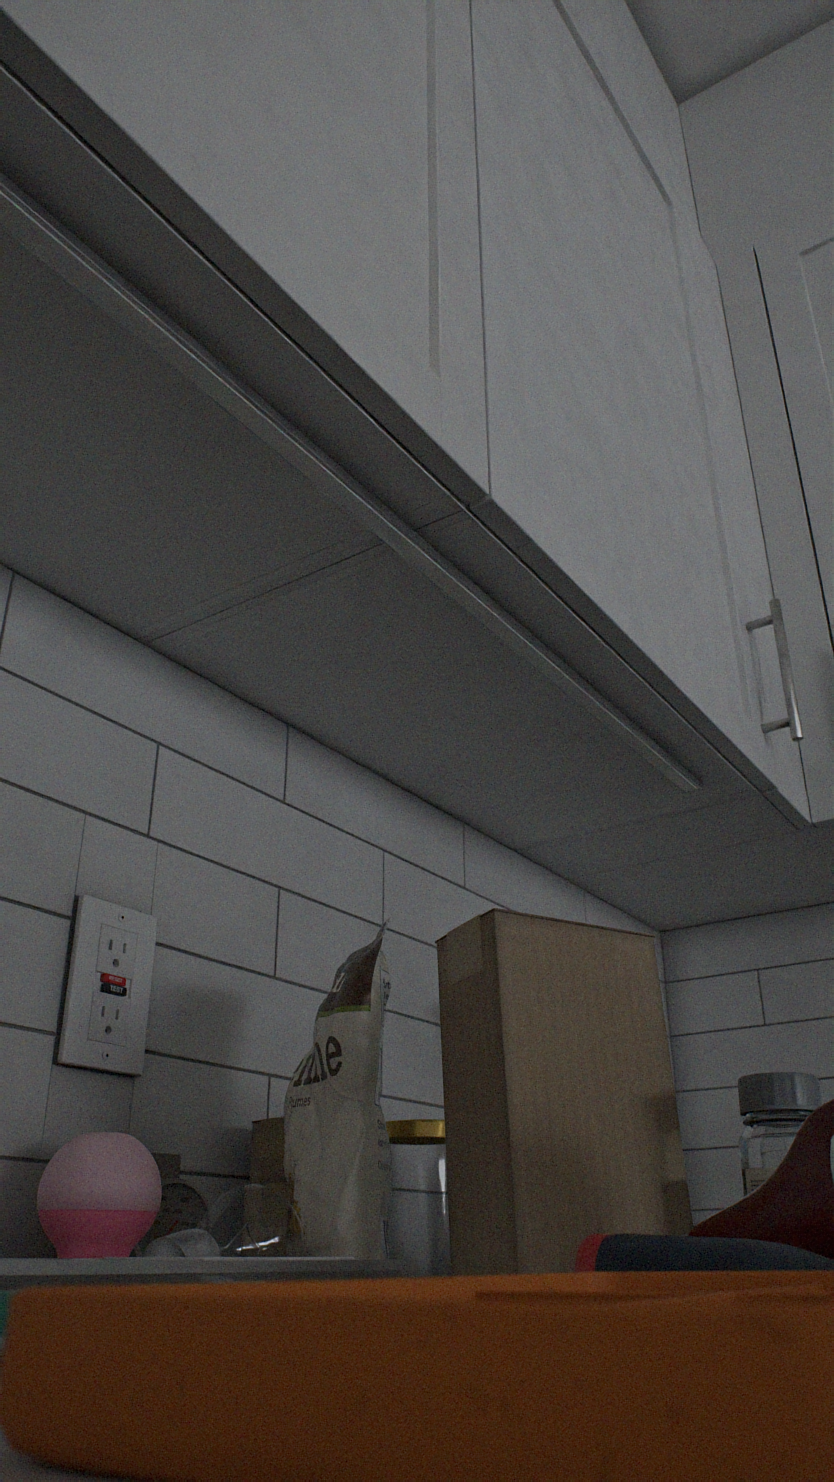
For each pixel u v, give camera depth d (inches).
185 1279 14.85
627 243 48.93
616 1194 20.90
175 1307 5.28
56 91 18.19
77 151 19.17
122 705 33.19
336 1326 4.74
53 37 17.81
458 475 27.38
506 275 33.33
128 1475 5.27
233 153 22.36
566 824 49.31
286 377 24.24
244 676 36.70
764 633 50.90
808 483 55.69
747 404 59.71
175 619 33.41
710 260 63.73
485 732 40.67
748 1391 3.74
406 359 25.99
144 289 21.98
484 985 22.09
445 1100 22.45
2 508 28.40
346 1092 25.83
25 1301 5.88
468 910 47.36
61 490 27.76
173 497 28.05
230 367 23.95
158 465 26.91
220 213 20.76
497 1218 20.05
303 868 38.56
